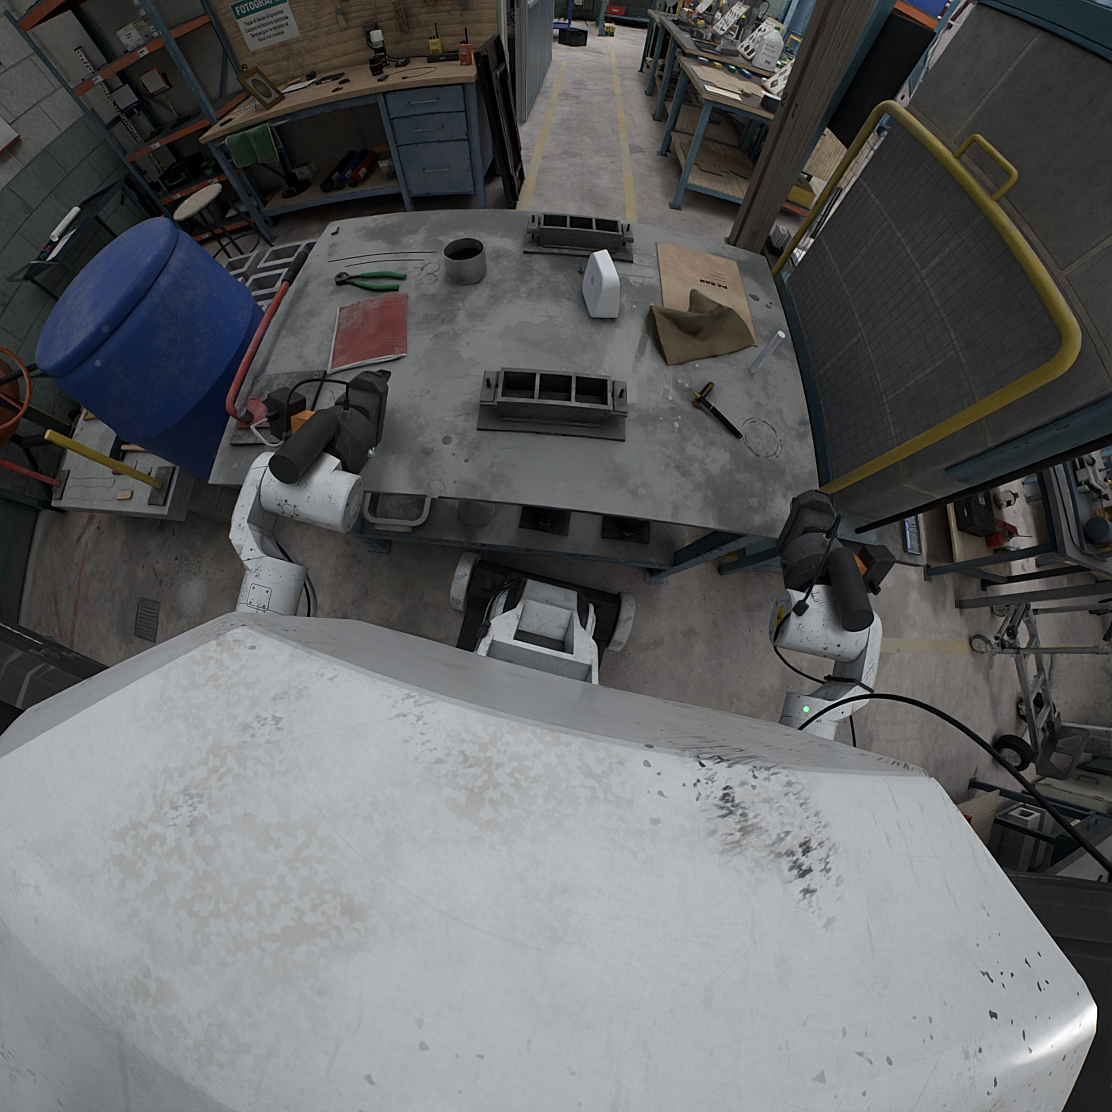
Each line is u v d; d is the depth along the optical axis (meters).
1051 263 0.165
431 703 0.057
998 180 0.183
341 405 0.428
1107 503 1.540
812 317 0.759
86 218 0.856
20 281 0.791
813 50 0.299
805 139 0.479
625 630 1.142
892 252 0.441
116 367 0.410
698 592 1.359
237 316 0.592
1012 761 1.068
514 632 0.510
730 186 1.568
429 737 0.052
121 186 0.943
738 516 0.576
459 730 0.054
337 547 1.377
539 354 0.622
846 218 0.537
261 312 0.691
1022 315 0.228
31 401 1.148
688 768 0.054
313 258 0.681
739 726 0.111
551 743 0.055
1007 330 0.259
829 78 0.317
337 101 0.918
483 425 0.588
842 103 0.408
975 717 1.245
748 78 1.104
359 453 0.407
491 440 0.592
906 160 0.318
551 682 0.130
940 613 1.345
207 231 1.646
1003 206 0.195
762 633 1.334
